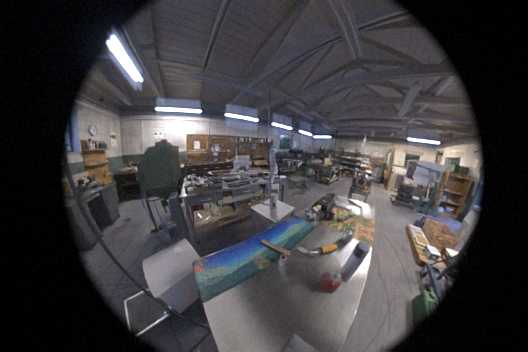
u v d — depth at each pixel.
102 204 0.825
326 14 0.975
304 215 0.968
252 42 1.631
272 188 1.230
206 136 3.741
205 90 2.818
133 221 1.257
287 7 0.923
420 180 2.216
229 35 1.359
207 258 0.461
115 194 1.482
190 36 1.107
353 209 1.038
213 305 0.249
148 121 2.256
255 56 2.008
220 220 1.619
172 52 1.254
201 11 0.747
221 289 0.320
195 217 1.574
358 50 0.651
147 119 2.217
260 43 1.685
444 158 1.972
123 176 1.906
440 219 1.296
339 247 0.572
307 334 0.173
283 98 2.979
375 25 0.413
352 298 0.265
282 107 4.606
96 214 0.729
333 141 7.539
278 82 3.063
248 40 1.565
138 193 2.292
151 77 1.163
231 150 4.572
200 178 1.411
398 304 0.404
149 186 1.066
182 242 0.812
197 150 3.557
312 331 0.180
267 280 0.393
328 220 0.876
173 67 1.609
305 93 2.387
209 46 0.912
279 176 2.343
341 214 0.957
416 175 2.324
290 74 2.663
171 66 1.558
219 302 0.266
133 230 1.081
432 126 1.743
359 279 0.341
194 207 1.863
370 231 0.667
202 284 0.316
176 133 2.997
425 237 0.918
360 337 0.297
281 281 0.390
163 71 1.571
